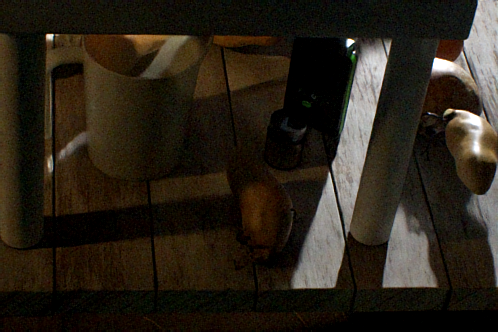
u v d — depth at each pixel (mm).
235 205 1446
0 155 1298
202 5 1171
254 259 1373
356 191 1480
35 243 1369
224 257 1390
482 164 1421
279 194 1384
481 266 1417
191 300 1365
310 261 1398
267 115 1556
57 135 1497
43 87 1246
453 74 1543
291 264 1392
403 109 1298
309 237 1423
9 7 1150
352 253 1412
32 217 1342
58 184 1442
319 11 1189
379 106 1315
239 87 1587
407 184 1496
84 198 1431
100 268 1362
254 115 1554
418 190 1491
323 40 1468
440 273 1404
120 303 1358
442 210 1472
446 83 1539
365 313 2422
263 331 2369
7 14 1154
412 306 1403
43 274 1347
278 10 1184
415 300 1398
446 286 1391
